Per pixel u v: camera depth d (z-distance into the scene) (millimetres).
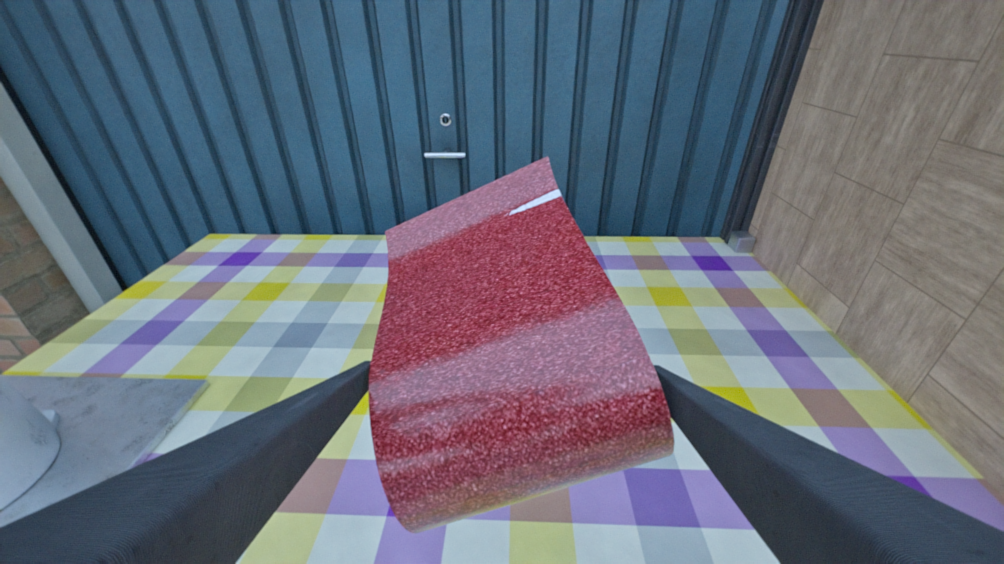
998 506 431
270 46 936
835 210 675
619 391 125
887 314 579
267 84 990
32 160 1063
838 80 671
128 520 60
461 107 993
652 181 1050
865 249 616
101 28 936
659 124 983
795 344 652
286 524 425
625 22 886
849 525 62
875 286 598
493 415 127
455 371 135
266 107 1007
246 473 80
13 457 443
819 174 712
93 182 1138
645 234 1126
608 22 877
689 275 835
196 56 955
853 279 638
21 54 973
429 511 129
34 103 1031
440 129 1011
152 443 500
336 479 467
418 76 963
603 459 128
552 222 184
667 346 652
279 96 991
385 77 957
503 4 875
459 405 129
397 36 912
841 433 510
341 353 649
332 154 1058
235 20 913
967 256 477
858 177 630
